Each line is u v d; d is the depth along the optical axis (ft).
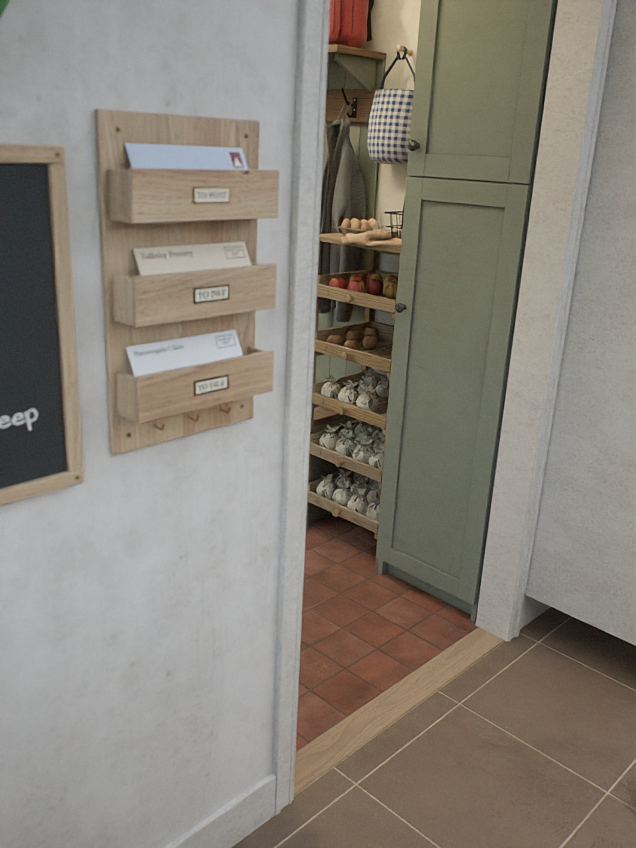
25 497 3.818
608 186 6.894
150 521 4.489
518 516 7.984
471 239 7.718
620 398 7.216
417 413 8.658
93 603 4.353
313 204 4.684
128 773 4.904
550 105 6.864
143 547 4.503
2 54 3.255
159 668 4.853
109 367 3.977
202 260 4.149
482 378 7.962
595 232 7.061
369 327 10.260
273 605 5.485
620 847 5.970
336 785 6.428
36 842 4.519
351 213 10.100
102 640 4.469
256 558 5.225
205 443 4.630
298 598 5.589
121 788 4.895
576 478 7.702
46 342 3.705
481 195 7.511
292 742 6.012
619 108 6.692
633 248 6.852
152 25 3.693
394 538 9.300
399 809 6.222
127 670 4.667
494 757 6.805
